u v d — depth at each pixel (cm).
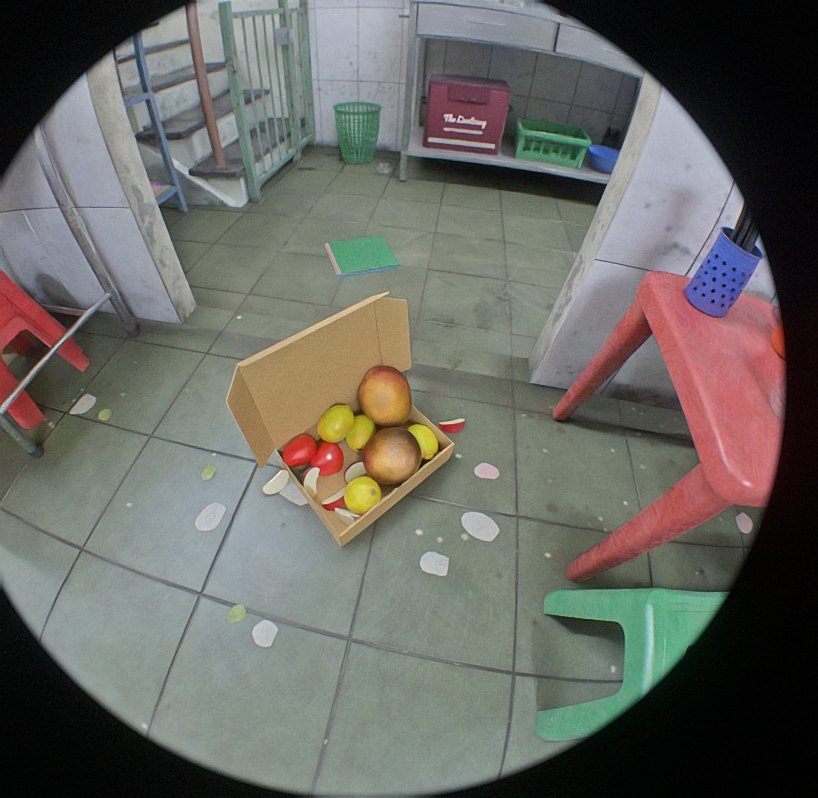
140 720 50.7
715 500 38.5
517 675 57.8
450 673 58.5
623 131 181.1
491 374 103.3
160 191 154.2
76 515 74.8
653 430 91.0
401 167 186.0
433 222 161.9
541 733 50.1
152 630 61.4
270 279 132.2
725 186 51.8
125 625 61.5
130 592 65.5
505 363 106.1
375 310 79.0
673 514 44.2
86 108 66.1
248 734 51.6
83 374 102.0
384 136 220.6
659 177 55.6
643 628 41.4
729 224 56.5
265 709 54.4
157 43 191.8
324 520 72.4
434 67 185.4
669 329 50.6
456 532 74.9
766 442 36.8
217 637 61.5
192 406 95.1
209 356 106.9
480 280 133.1
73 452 85.1
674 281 58.2
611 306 77.3
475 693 56.3
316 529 75.1
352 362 81.7
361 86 200.8
